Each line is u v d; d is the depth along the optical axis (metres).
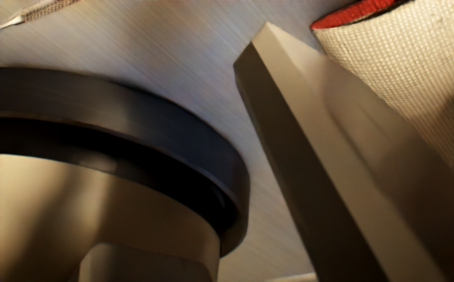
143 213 0.175
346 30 0.148
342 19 0.154
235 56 0.176
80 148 0.176
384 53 0.148
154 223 0.176
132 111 0.183
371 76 0.158
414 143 0.053
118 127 0.176
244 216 0.221
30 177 0.165
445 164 0.054
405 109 0.167
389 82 0.157
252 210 0.269
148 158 0.188
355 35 0.147
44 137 0.176
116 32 0.170
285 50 0.051
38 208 0.159
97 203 0.167
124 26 0.167
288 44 0.055
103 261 0.062
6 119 0.182
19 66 0.187
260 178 0.241
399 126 0.056
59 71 0.184
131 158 0.183
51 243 0.154
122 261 0.064
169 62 0.180
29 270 0.148
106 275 0.060
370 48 0.149
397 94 0.161
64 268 0.152
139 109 0.185
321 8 0.156
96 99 0.180
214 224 0.208
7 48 0.180
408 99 0.162
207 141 0.201
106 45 0.175
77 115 0.173
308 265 0.326
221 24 0.164
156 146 0.181
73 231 0.159
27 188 0.162
